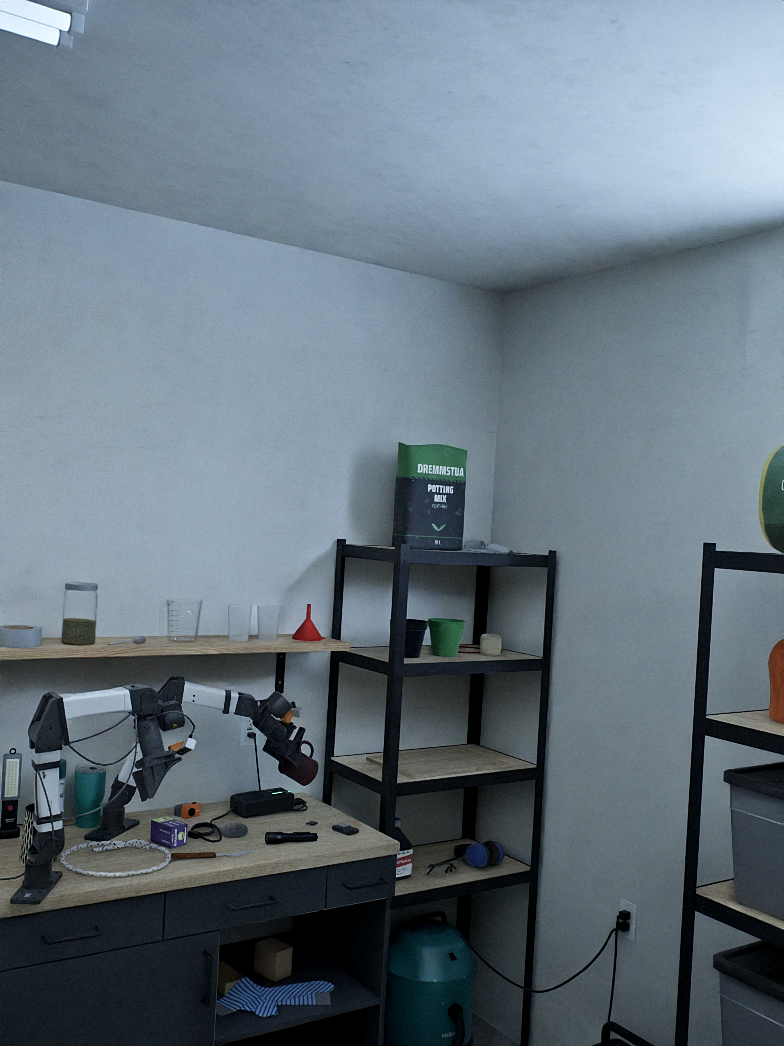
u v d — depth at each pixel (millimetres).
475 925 3879
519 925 3674
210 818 3125
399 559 3197
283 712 3028
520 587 3755
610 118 2212
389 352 3626
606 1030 2906
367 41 1921
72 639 2846
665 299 3241
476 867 3548
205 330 3234
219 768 3311
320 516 3490
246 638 3243
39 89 2230
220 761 3312
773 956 2440
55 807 2468
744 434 2968
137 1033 2577
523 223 3002
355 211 2978
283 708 3024
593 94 2096
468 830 3885
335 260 3490
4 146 2600
